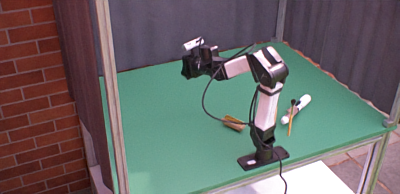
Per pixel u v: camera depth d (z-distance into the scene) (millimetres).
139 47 2212
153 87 2103
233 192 2222
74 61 1655
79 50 1411
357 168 2735
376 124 1869
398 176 2677
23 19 1925
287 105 1984
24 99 2116
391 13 1790
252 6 2369
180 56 2338
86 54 1260
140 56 2242
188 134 1799
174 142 1754
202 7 2241
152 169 1621
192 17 2240
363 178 2058
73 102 2242
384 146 1928
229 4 2308
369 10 1875
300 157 1692
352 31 2000
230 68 1585
